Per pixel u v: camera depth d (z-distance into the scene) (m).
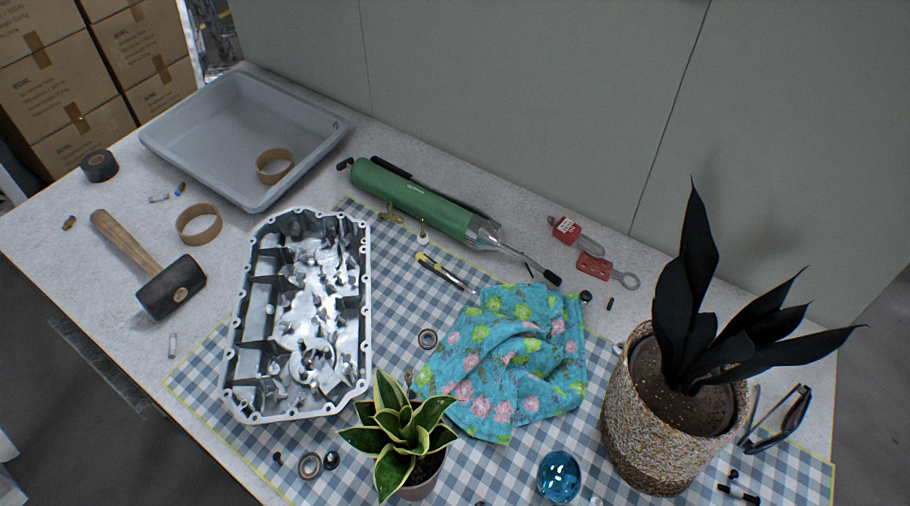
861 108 0.593
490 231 0.858
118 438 1.462
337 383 0.713
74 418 1.501
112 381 0.803
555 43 0.775
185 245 0.906
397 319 0.800
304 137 1.097
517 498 0.629
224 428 0.689
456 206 0.887
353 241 0.891
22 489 1.374
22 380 1.582
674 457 0.554
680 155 0.760
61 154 2.004
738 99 0.666
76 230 0.932
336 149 1.077
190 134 1.108
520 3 0.771
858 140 0.613
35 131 1.901
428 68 0.959
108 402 1.533
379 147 1.080
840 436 1.445
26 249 0.903
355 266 0.863
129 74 2.129
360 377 0.691
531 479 0.643
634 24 0.689
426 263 0.860
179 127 1.095
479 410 0.677
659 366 0.600
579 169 0.887
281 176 0.991
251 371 0.715
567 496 0.586
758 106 0.657
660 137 0.763
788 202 0.706
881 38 0.546
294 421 0.651
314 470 0.646
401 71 1.007
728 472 0.646
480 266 0.868
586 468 0.651
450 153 1.062
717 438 0.519
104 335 0.787
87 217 0.953
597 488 0.635
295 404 0.693
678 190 0.796
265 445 0.674
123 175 1.030
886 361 1.595
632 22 0.689
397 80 1.028
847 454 1.413
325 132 1.091
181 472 1.399
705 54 0.658
